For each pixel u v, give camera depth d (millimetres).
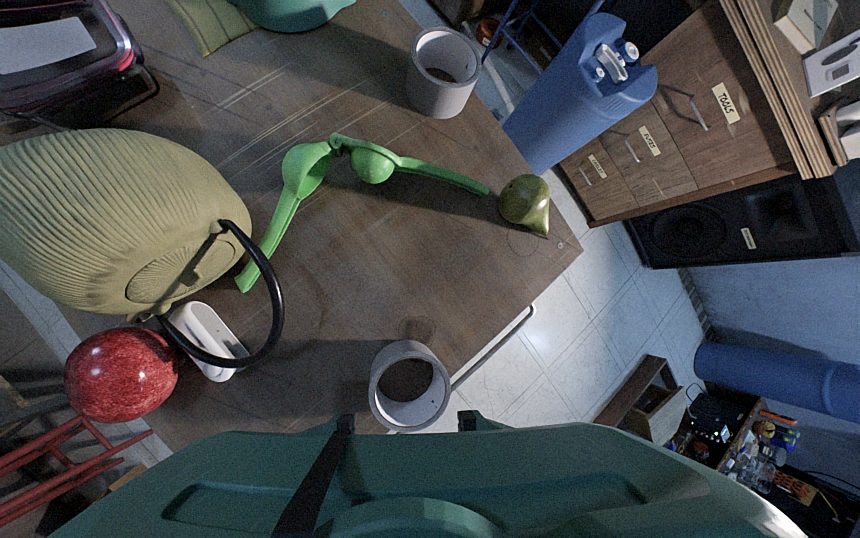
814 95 450
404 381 260
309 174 237
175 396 218
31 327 805
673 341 1434
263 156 237
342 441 82
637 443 67
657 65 629
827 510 1189
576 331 1277
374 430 254
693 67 564
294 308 241
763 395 1112
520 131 877
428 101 247
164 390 176
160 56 216
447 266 271
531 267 290
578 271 1284
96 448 845
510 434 89
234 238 174
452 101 244
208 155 227
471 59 237
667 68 614
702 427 1233
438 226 270
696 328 1486
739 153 593
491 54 1212
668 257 1216
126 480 789
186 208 125
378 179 226
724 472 1070
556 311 1253
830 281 888
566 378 1263
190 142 223
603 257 1319
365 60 257
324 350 246
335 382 247
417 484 62
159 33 215
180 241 129
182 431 218
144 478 55
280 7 214
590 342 1295
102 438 729
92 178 92
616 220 1128
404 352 212
